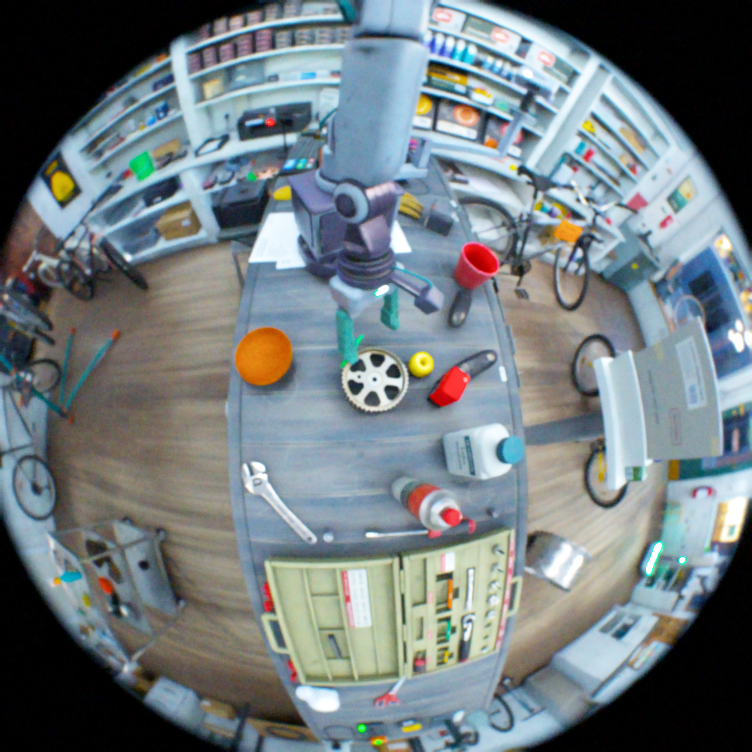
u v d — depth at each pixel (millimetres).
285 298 553
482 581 413
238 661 768
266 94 736
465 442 408
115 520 799
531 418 1530
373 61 61
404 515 467
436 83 690
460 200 1066
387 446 500
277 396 496
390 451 498
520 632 1065
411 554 418
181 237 1434
